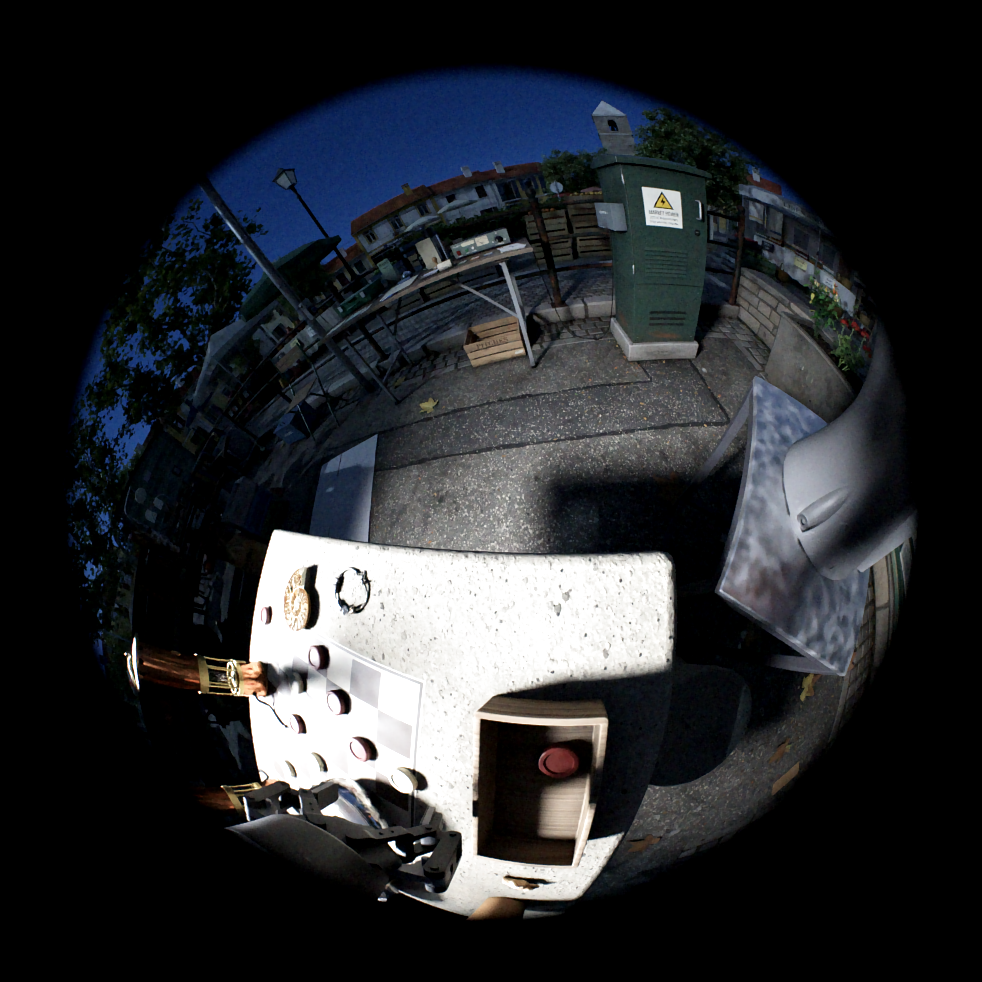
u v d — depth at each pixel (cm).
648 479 92.4
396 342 176.9
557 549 93.4
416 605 24.1
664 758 21.7
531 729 14.8
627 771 10.1
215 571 210.4
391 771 14.1
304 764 15.6
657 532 82.2
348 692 21.0
